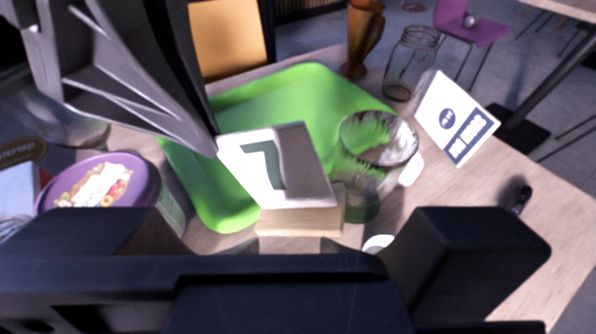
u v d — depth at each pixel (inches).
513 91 72.62
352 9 18.23
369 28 18.96
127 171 9.87
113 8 2.92
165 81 4.15
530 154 56.46
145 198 9.20
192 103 5.30
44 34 3.17
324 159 15.85
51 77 3.90
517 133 60.01
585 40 43.67
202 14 28.27
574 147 58.17
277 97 20.20
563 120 64.48
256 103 19.64
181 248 2.00
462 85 74.16
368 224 13.30
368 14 17.95
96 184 9.44
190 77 4.74
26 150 54.34
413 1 120.79
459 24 59.78
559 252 12.51
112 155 10.39
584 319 35.69
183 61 4.49
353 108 19.46
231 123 18.06
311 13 104.52
